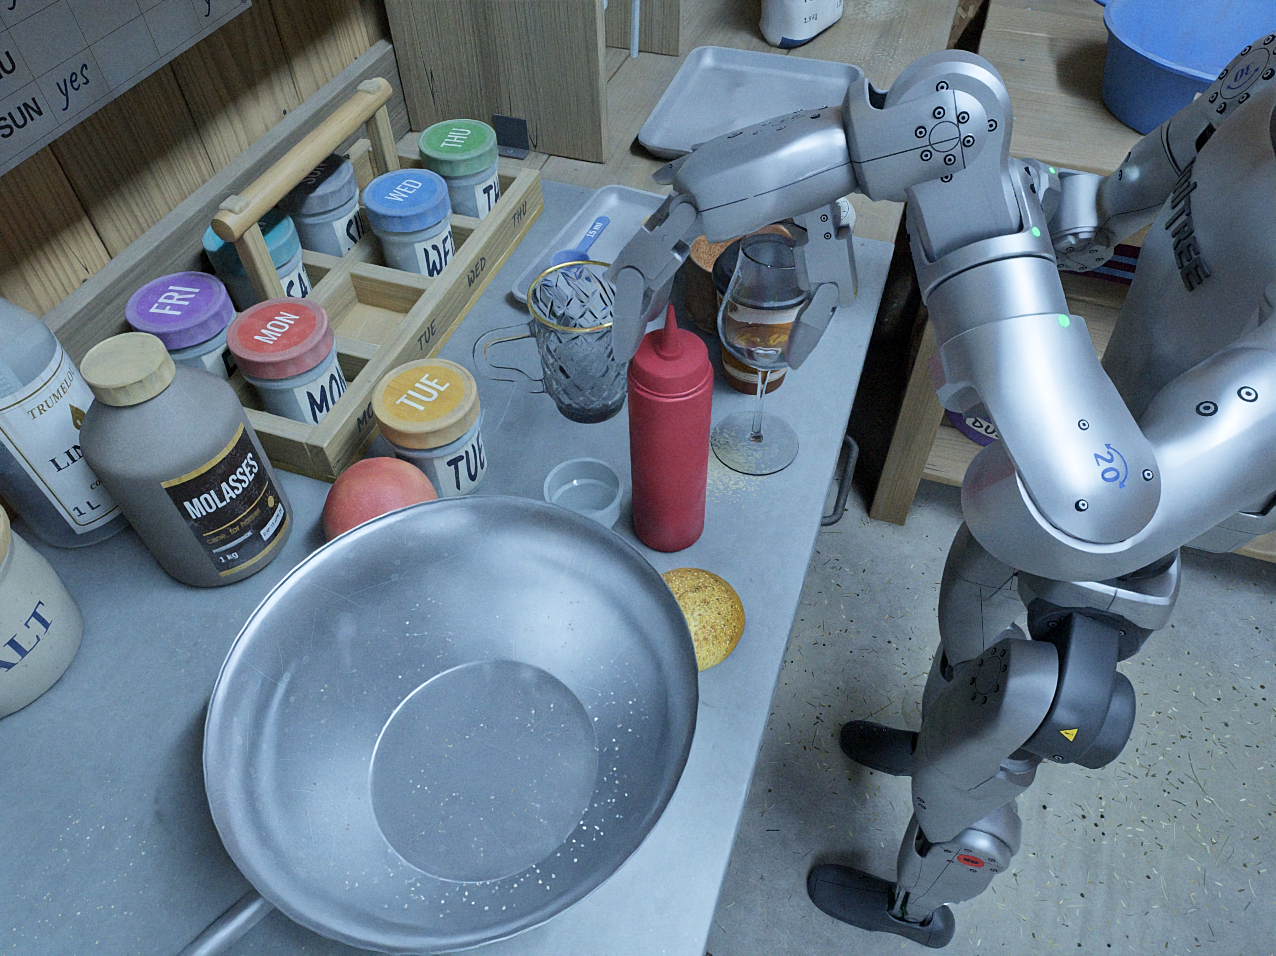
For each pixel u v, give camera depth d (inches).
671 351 20.60
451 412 24.20
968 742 31.19
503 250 34.10
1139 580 28.97
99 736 21.95
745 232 16.77
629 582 20.68
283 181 26.93
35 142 25.02
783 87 43.63
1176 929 49.49
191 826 20.48
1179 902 50.40
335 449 26.39
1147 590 28.72
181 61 29.41
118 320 28.31
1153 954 48.69
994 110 15.08
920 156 15.49
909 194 16.25
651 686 20.22
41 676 22.23
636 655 20.85
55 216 26.43
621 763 20.24
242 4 30.95
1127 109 44.79
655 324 32.00
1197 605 63.19
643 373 20.58
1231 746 56.36
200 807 20.77
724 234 16.70
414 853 19.94
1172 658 60.48
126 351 20.82
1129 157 28.00
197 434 21.37
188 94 30.06
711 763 21.31
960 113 14.99
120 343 21.01
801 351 18.86
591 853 18.29
